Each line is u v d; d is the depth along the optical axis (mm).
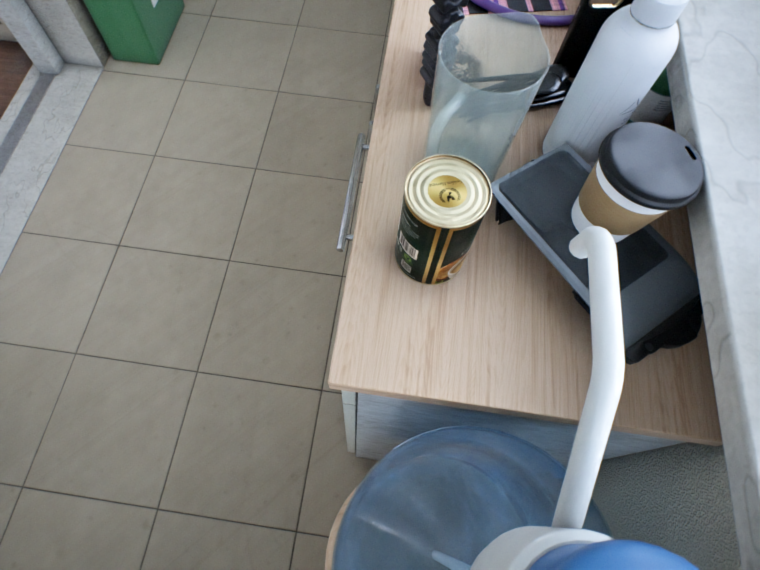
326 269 1449
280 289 1421
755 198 426
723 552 486
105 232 1491
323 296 1414
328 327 1375
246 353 1341
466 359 518
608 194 443
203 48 1817
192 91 1729
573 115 544
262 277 1436
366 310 539
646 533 617
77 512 1175
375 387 504
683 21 517
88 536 1154
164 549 1146
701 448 538
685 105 479
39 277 1426
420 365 514
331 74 1771
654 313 488
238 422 1266
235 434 1253
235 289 1419
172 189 1558
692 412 498
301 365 1329
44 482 1201
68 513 1174
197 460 1227
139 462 1223
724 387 373
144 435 1249
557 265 492
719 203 423
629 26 453
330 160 1613
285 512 1181
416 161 623
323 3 1926
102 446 1237
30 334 1355
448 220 445
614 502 704
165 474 1212
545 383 508
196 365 1326
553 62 673
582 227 499
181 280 1429
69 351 1337
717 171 437
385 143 634
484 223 587
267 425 1264
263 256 1464
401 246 521
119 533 1158
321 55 1809
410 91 672
